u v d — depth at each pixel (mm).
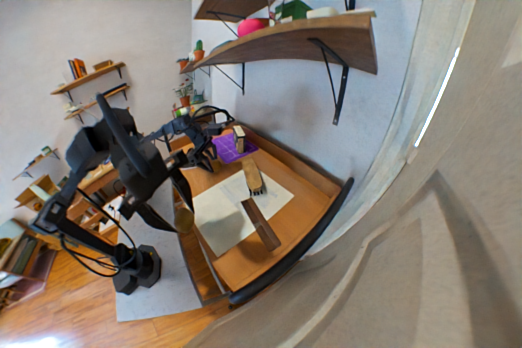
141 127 1052
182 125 338
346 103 271
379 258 100
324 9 64
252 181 396
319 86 309
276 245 285
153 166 80
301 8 107
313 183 442
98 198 744
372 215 241
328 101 314
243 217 349
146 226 429
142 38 430
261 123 610
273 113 520
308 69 301
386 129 204
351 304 71
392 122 173
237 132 536
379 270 81
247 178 405
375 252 121
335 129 341
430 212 51
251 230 320
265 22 186
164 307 182
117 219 539
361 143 286
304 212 365
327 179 387
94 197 716
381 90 169
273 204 386
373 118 225
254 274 188
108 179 593
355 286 98
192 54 715
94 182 466
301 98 383
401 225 99
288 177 476
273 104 495
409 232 71
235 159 540
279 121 515
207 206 367
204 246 271
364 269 114
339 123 320
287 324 114
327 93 302
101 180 529
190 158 361
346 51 113
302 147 482
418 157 111
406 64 83
